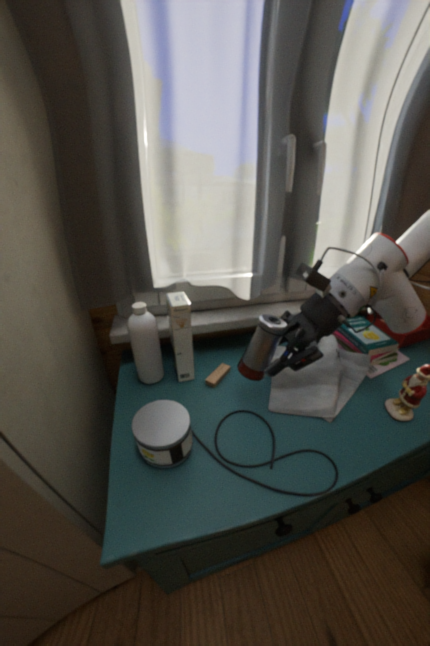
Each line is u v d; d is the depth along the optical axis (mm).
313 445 379
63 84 283
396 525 656
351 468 327
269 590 542
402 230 617
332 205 528
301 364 372
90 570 402
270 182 469
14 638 424
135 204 451
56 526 277
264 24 287
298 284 659
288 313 452
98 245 424
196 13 316
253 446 386
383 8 357
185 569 418
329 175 499
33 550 294
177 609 519
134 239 489
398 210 602
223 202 482
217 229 520
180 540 248
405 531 645
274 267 568
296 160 483
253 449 380
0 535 250
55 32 263
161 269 528
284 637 496
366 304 354
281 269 623
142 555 242
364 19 359
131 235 483
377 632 514
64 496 278
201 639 491
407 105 468
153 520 269
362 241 507
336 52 367
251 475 336
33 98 308
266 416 447
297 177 495
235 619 508
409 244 394
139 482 321
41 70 273
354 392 490
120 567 446
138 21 293
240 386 527
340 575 565
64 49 269
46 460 260
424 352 605
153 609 520
